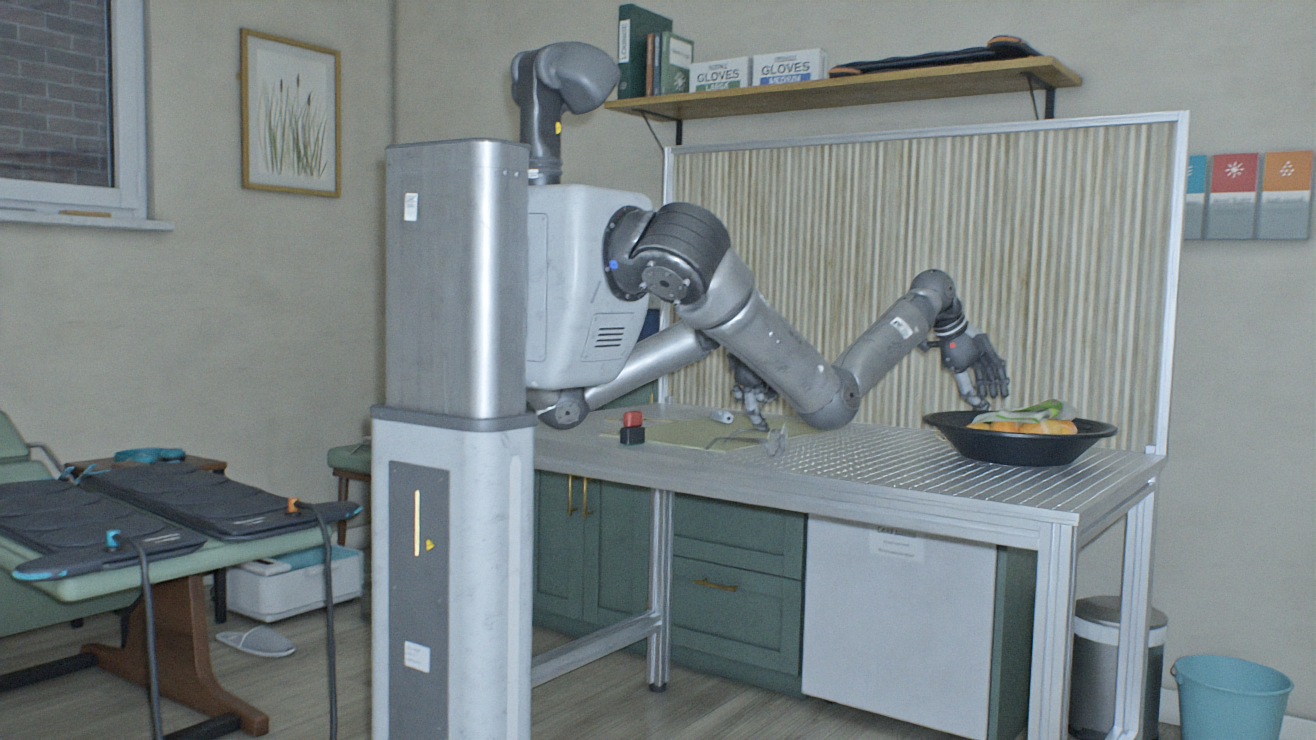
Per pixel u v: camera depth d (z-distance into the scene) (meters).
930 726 2.535
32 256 3.152
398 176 1.351
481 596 1.301
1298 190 2.453
